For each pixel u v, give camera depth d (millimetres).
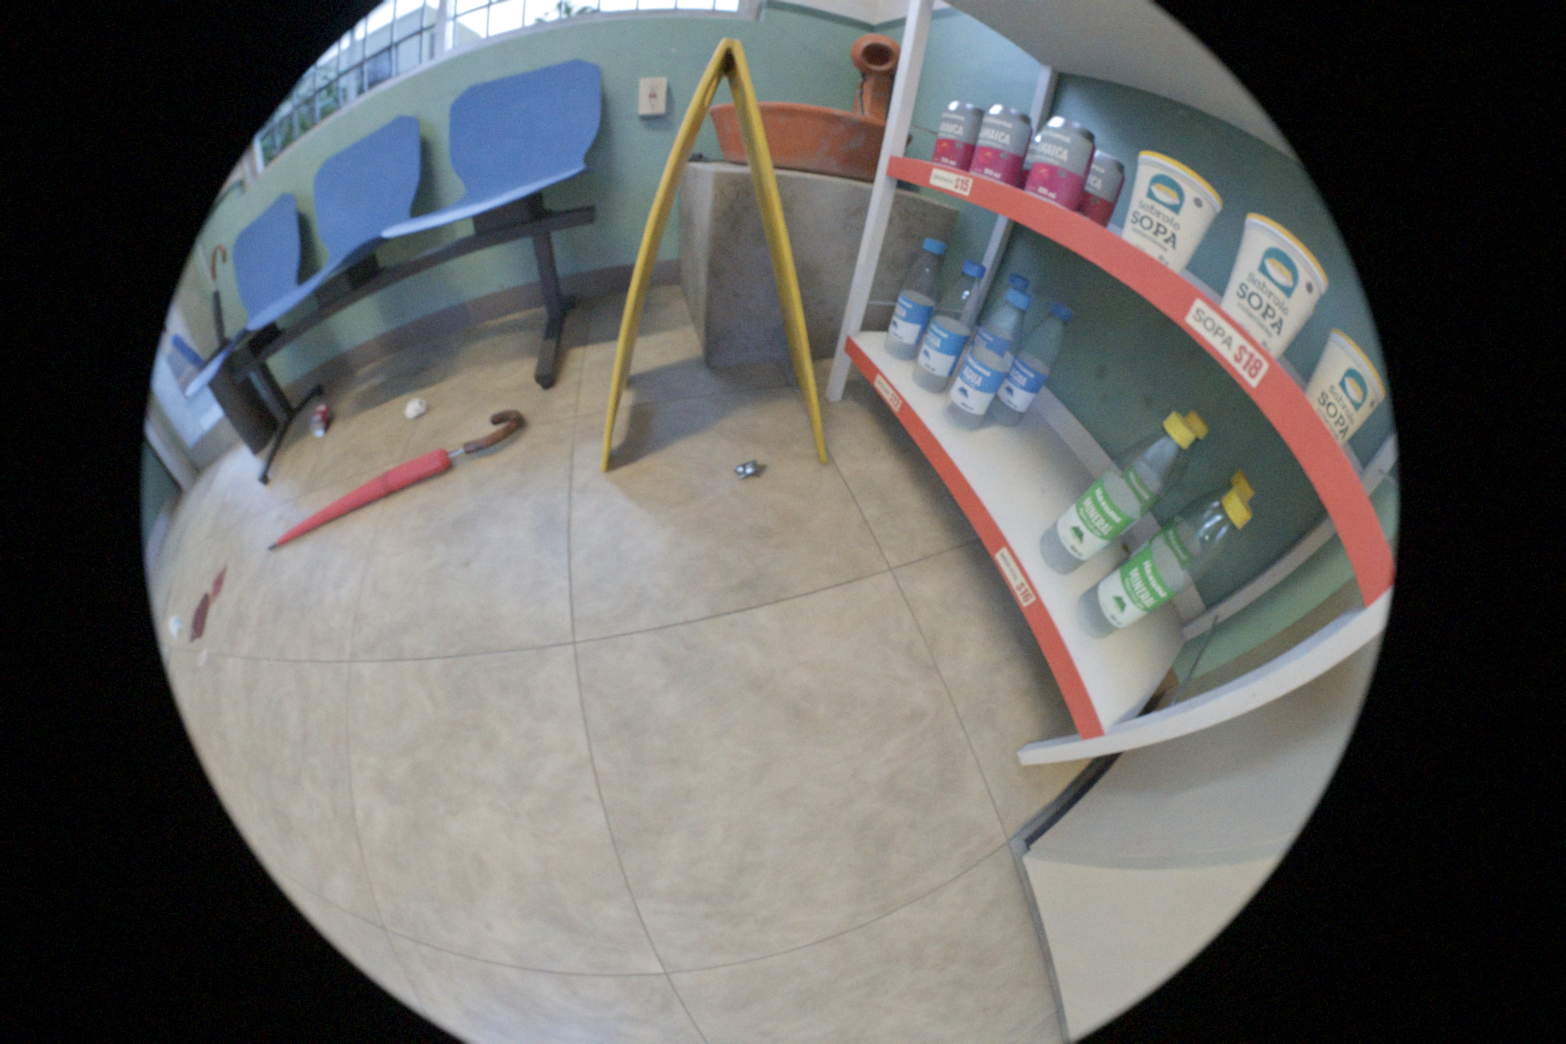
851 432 721
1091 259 199
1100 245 185
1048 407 567
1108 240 175
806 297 728
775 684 422
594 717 366
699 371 802
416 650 355
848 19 445
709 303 680
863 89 596
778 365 846
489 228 516
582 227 857
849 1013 124
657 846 279
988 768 353
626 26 372
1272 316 71
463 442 610
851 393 805
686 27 422
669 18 384
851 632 473
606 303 1020
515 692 363
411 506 499
